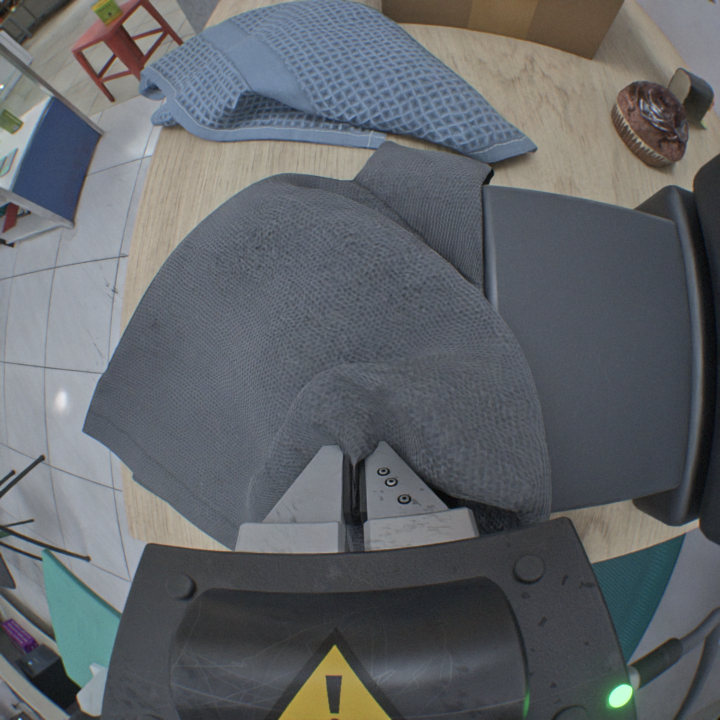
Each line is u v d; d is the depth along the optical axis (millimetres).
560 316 125
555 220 127
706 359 114
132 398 186
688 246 119
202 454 186
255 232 154
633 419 119
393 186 169
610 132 182
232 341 173
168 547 63
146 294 174
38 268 1110
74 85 1203
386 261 138
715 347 113
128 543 1008
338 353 148
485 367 116
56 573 235
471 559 57
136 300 198
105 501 1024
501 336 122
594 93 185
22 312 1106
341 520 87
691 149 175
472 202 133
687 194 119
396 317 146
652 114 139
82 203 1106
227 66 169
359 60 166
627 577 323
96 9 561
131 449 187
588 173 182
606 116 183
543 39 183
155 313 177
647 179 178
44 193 885
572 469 120
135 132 1107
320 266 147
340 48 166
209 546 186
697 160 174
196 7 611
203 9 618
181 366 186
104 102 1149
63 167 949
